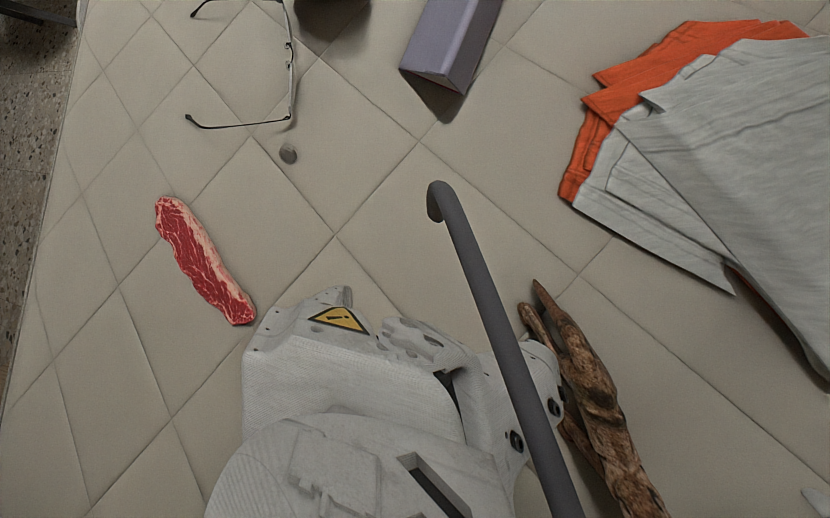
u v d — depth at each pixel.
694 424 0.178
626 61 0.240
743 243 0.179
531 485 0.193
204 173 0.350
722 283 0.186
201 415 0.275
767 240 0.172
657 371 0.188
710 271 0.188
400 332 0.103
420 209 0.261
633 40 0.242
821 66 0.184
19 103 1.394
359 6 0.341
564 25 0.262
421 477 0.072
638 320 0.197
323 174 0.300
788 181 0.177
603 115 0.227
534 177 0.239
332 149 0.304
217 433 0.266
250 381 0.101
